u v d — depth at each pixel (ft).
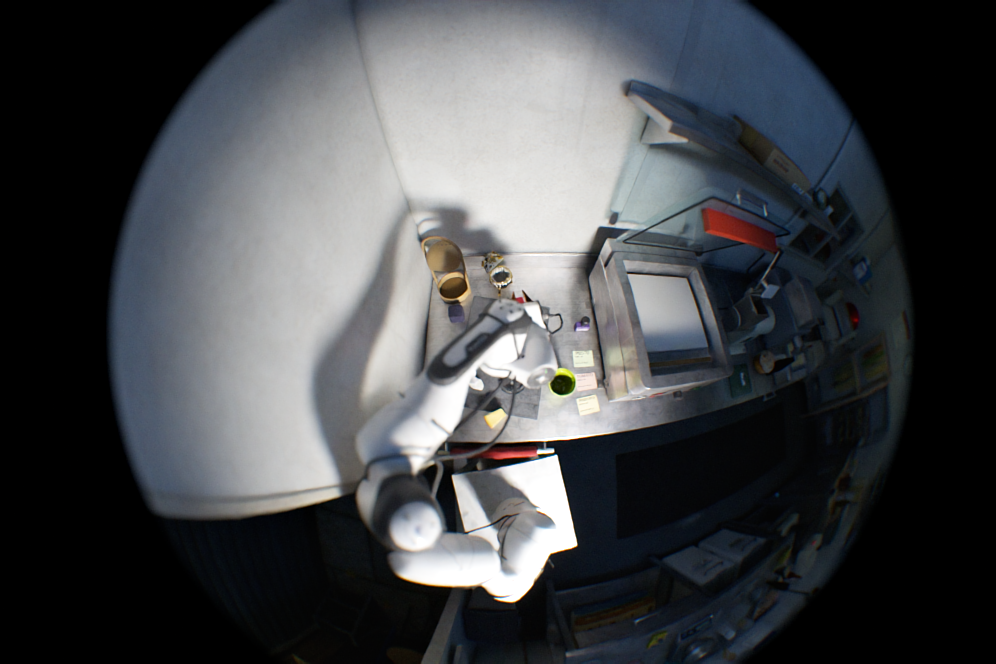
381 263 1.848
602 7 0.544
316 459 0.925
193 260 0.296
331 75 0.644
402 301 2.328
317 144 0.820
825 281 2.871
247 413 0.551
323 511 4.251
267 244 0.673
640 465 4.995
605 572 3.910
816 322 1.990
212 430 0.353
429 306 3.263
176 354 0.240
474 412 1.542
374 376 1.714
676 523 4.291
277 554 2.197
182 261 0.245
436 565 0.870
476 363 1.385
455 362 1.313
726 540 3.072
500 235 2.915
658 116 1.014
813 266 2.637
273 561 1.944
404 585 3.655
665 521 4.348
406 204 2.280
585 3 0.540
